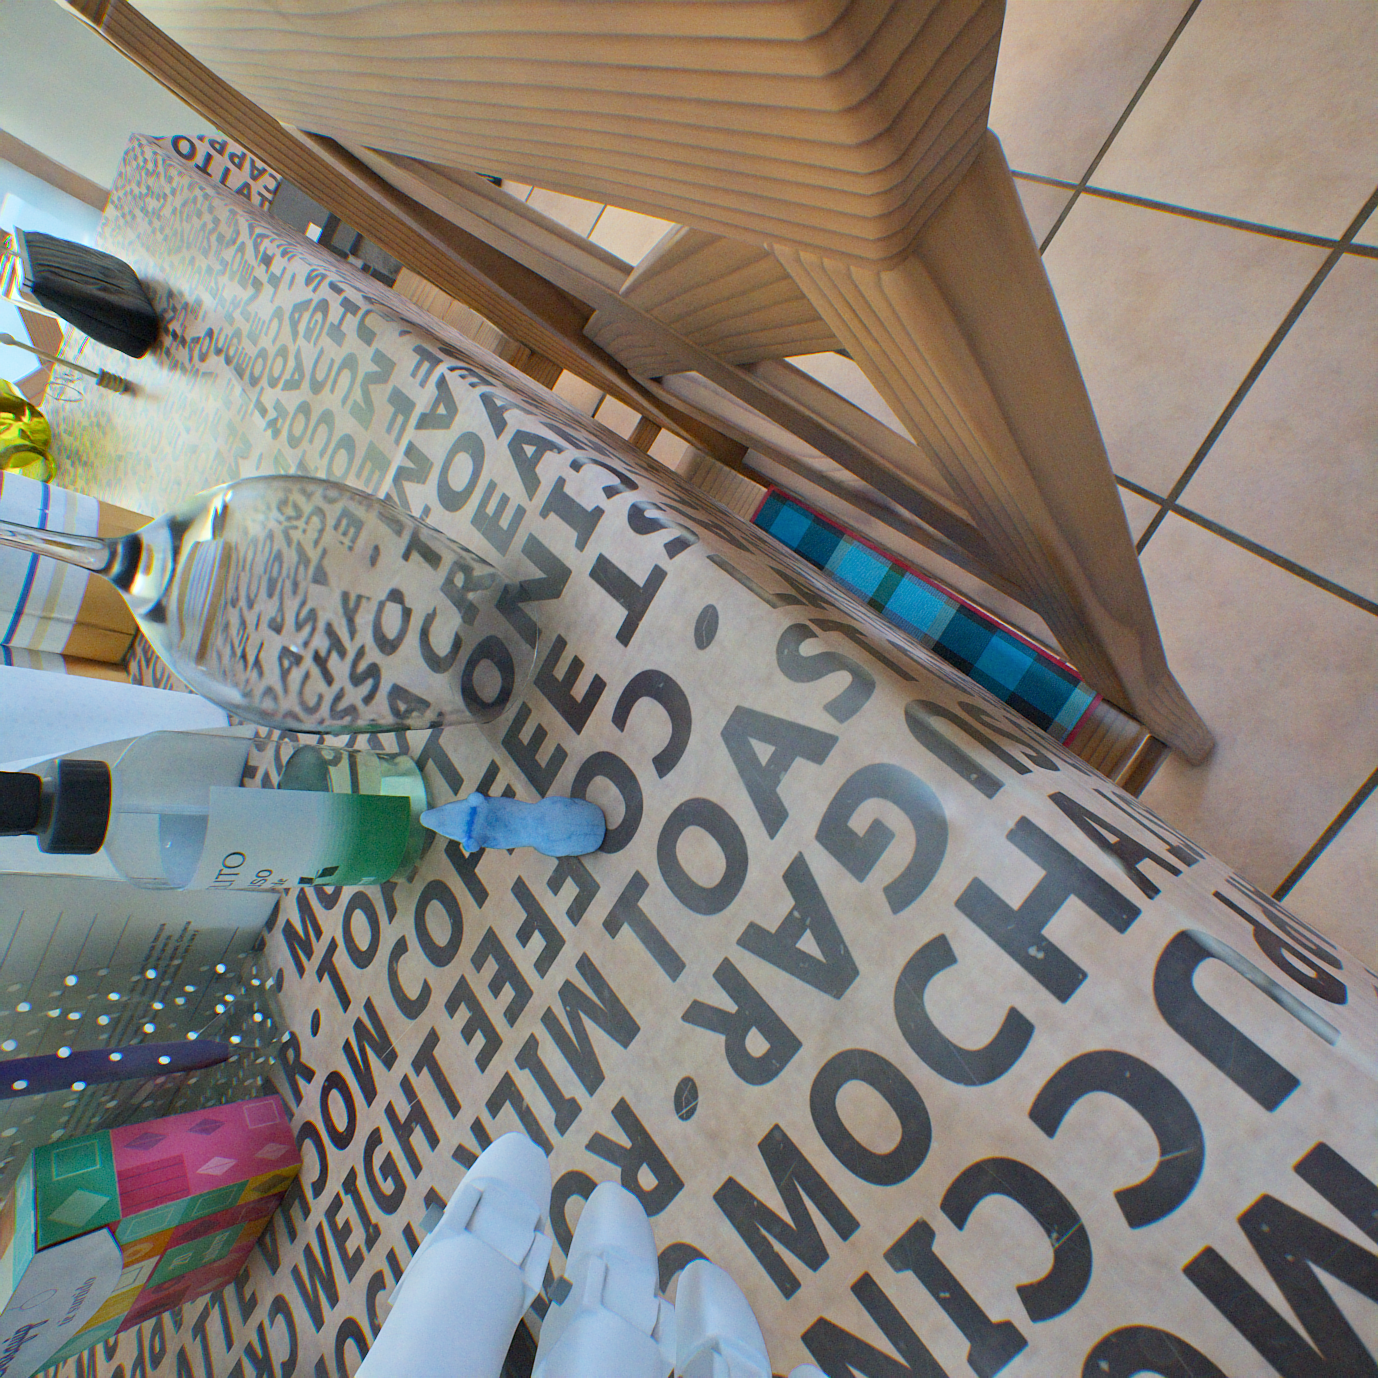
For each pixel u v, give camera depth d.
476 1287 0.079
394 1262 0.290
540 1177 0.112
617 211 1.582
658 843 0.240
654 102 0.126
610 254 0.341
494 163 0.221
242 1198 0.328
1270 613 0.784
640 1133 0.227
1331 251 0.791
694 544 0.251
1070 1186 0.155
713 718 0.232
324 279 0.485
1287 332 0.809
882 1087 0.185
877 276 0.139
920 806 0.189
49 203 1.880
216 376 0.601
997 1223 0.163
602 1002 0.244
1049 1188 0.158
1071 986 0.161
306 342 0.483
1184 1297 0.139
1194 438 0.855
